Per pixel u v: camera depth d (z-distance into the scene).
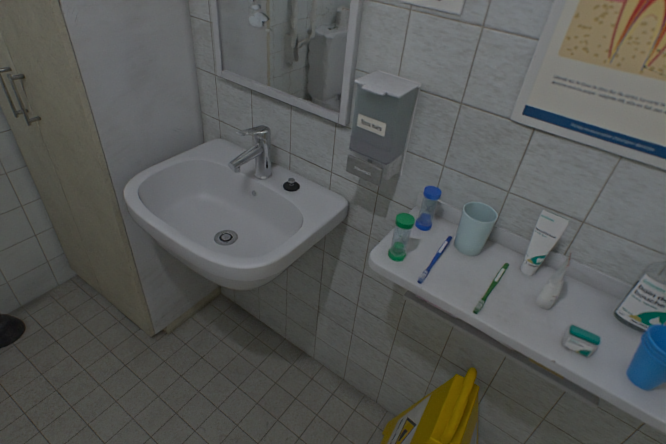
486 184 0.900
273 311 1.713
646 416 0.656
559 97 0.732
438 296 0.801
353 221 1.194
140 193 1.134
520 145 0.819
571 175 0.789
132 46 1.096
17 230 1.631
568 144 0.767
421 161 0.969
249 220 1.256
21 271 1.712
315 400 1.560
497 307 0.792
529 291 0.833
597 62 0.677
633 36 0.637
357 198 1.144
